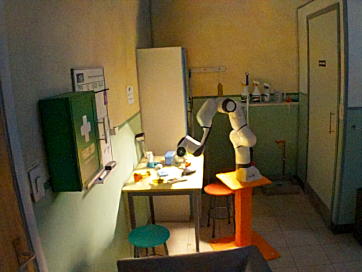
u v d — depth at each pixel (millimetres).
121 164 2328
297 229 2970
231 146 4099
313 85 3305
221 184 3047
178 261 1441
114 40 2237
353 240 2664
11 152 973
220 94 3880
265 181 2466
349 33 2381
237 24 3731
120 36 2401
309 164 3584
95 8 1829
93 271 1637
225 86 3922
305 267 2382
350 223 2776
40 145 1180
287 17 3671
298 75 3832
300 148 3942
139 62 2940
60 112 1176
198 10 3718
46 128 1197
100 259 1761
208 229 3112
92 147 1398
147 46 3545
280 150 4073
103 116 1923
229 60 3842
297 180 4108
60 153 1218
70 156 1218
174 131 3080
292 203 3535
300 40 3646
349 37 2389
